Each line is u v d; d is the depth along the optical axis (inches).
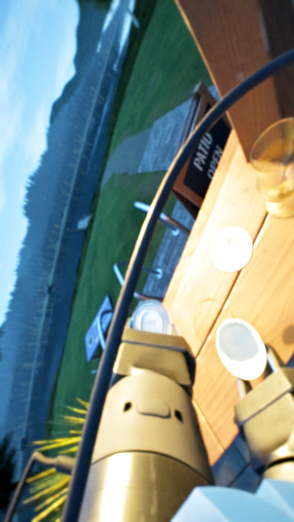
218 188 17.50
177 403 3.30
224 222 14.43
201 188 35.99
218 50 6.92
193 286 16.08
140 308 9.79
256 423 5.93
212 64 7.68
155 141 117.19
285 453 4.30
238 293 12.10
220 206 15.15
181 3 5.89
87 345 127.80
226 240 13.83
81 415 138.49
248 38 5.86
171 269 73.14
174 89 107.83
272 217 11.02
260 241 11.44
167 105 112.23
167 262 76.63
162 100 122.13
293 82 7.81
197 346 14.25
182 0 5.78
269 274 10.53
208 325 13.76
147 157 124.04
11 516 2.47
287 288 9.49
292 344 8.71
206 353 13.34
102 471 2.18
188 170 33.47
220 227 14.70
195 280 16.01
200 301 14.99
